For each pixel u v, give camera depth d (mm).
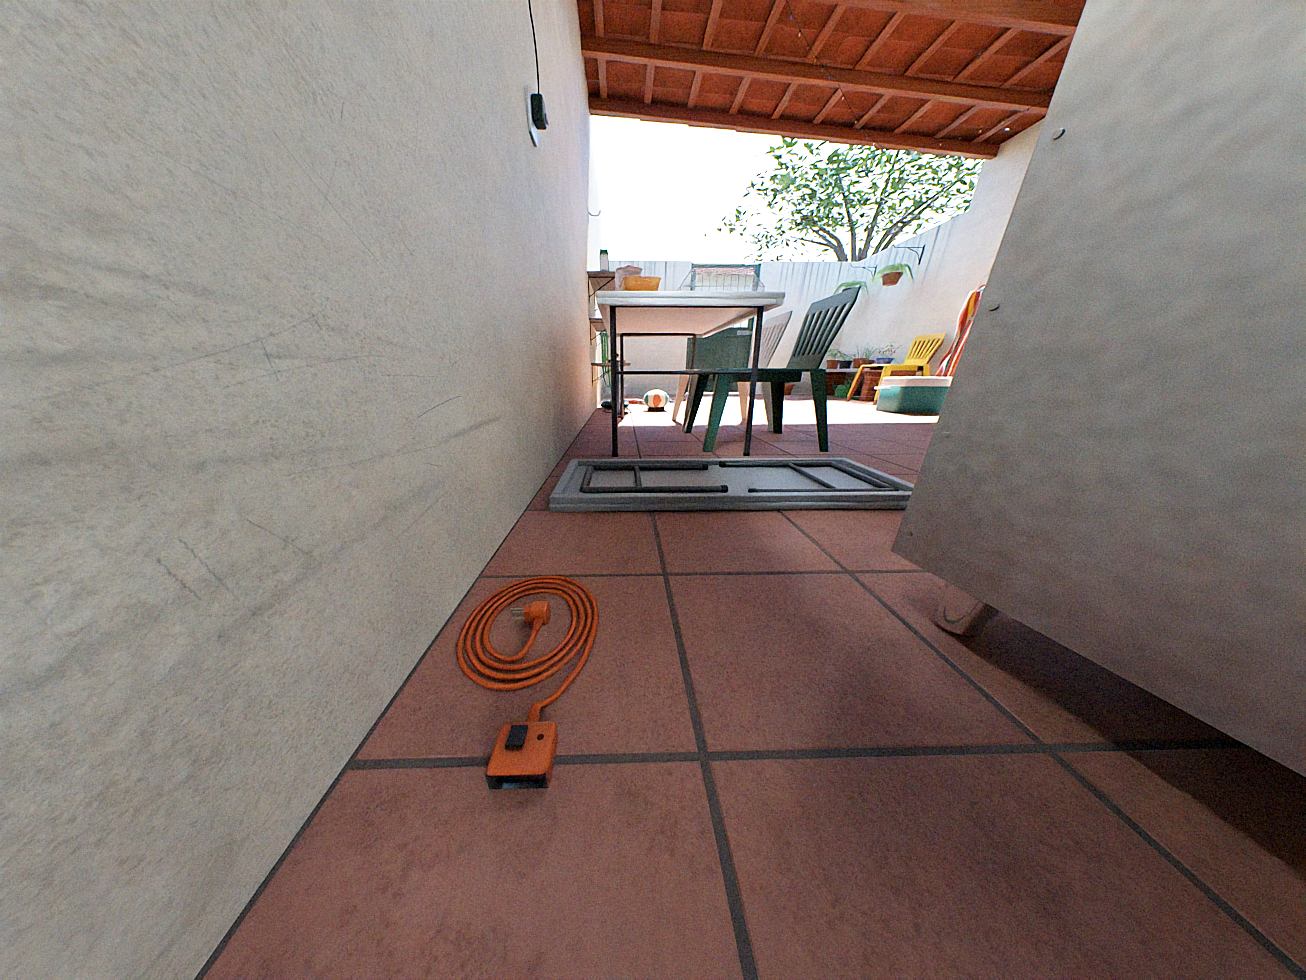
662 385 5391
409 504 407
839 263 4796
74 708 158
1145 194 251
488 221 660
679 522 808
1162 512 253
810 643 448
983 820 271
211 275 212
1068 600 305
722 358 5329
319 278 288
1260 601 219
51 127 153
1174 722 347
